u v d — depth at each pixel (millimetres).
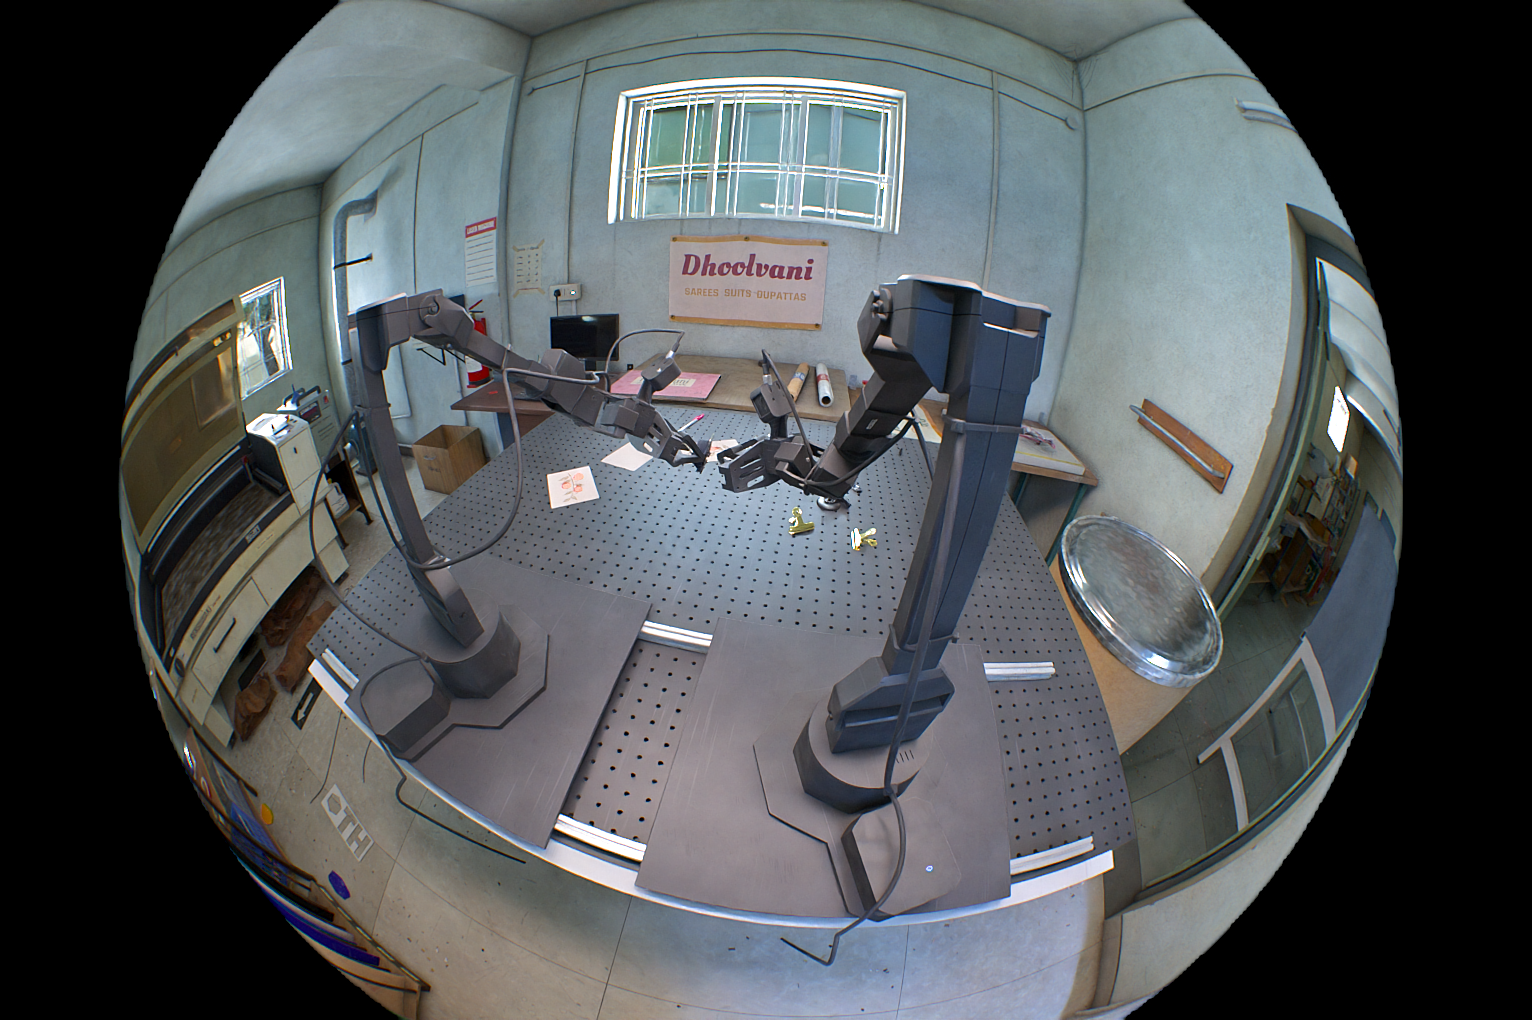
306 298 1745
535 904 565
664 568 667
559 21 883
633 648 523
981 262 1546
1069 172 1155
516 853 702
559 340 1857
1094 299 1341
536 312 1963
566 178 1549
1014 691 467
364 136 1047
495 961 306
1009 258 1500
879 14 883
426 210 1602
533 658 443
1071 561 723
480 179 1460
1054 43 641
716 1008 359
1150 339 984
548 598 545
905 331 196
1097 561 700
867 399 334
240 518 728
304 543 1095
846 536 773
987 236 1472
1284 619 1118
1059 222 1325
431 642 348
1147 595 593
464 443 2228
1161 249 789
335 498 1584
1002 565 712
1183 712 986
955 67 998
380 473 273
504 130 1298
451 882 503
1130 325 1102
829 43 1049
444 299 248
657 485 884
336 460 1535
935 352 195
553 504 791
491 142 1333
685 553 703
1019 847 263
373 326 205
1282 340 303
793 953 554
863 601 630
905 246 1586
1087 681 458
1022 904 556
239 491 872
